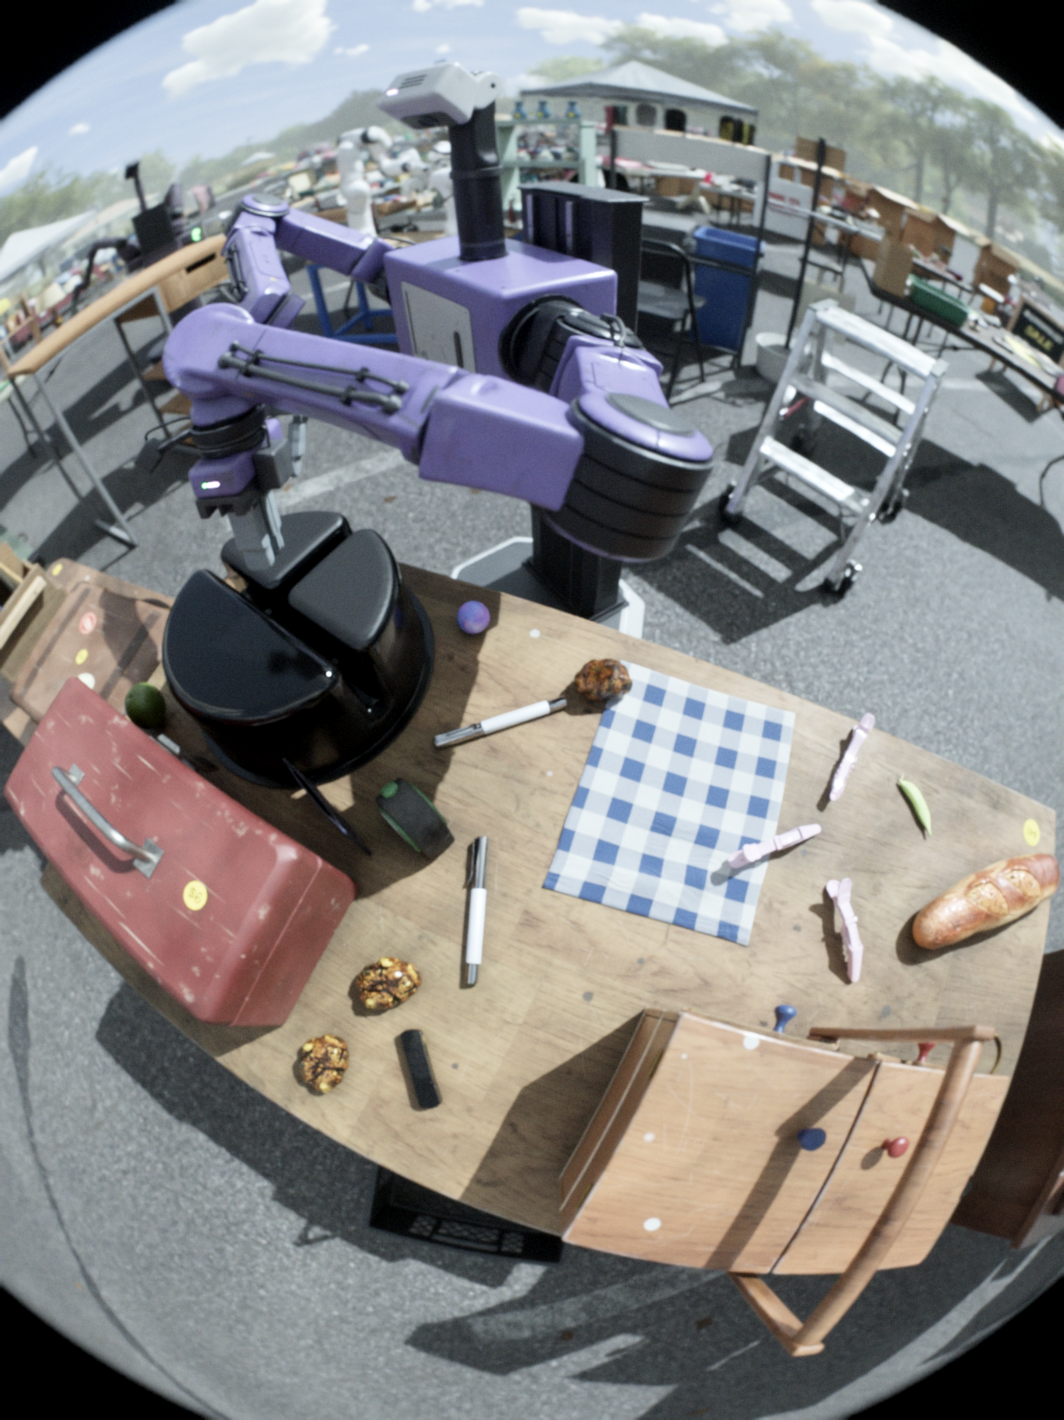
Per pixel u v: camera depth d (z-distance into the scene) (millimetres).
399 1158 378
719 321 2259
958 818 503
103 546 1914
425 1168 373
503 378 581
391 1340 601
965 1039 196
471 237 520
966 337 1390
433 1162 377
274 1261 720
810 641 1515
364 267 672
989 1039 186
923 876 478
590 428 283
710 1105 282
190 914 353
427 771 566
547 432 289
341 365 296
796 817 523
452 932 488
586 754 568
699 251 1944
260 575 541
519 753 571
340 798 554
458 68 265
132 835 383
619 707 590
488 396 292
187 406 1965
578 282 508
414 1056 419
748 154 1291
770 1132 266
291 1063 422
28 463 2572
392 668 542
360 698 541
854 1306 521
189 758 463
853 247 4227
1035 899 406
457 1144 387
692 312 1695
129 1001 1066
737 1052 299
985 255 4330
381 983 440
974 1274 404
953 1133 231
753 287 1888
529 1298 705
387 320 2724
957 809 509
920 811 505
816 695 1430
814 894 484
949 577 1639
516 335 533
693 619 1561
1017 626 1530
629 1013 445
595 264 573
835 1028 357
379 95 29933
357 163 1541
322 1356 523
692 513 1772
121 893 358
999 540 1753
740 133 5695
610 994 455
